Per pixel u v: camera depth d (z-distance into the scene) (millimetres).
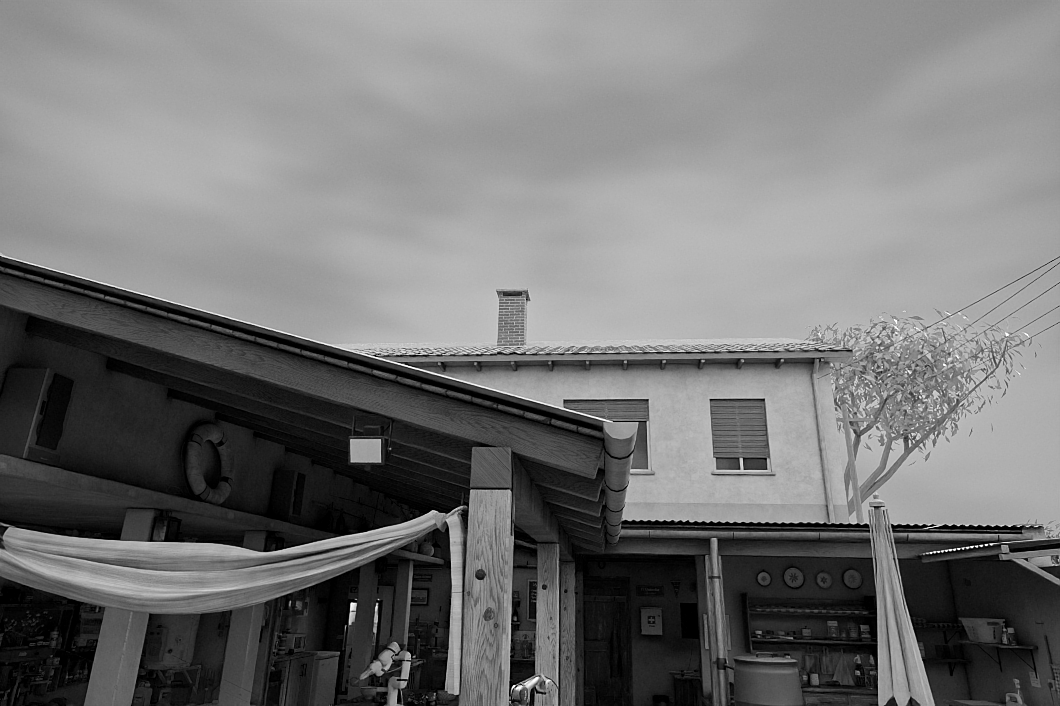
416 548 10649
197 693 6997
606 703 11145
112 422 4449
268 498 6480
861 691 7365
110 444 4428
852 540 6810
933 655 7813
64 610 6323
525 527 3963
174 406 5088
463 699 2321
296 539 7124
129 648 4390
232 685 5737
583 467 2581
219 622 7148
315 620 11762
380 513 9673
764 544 6841
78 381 4167
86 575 2773
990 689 7244
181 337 2938
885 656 4017
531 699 9287
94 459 4289
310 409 3464
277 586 2627
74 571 2791
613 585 11999
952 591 8005
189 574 2668
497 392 2642
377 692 6564
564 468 2604
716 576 6675
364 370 2760
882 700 3956
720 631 6511
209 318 2968
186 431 5229
